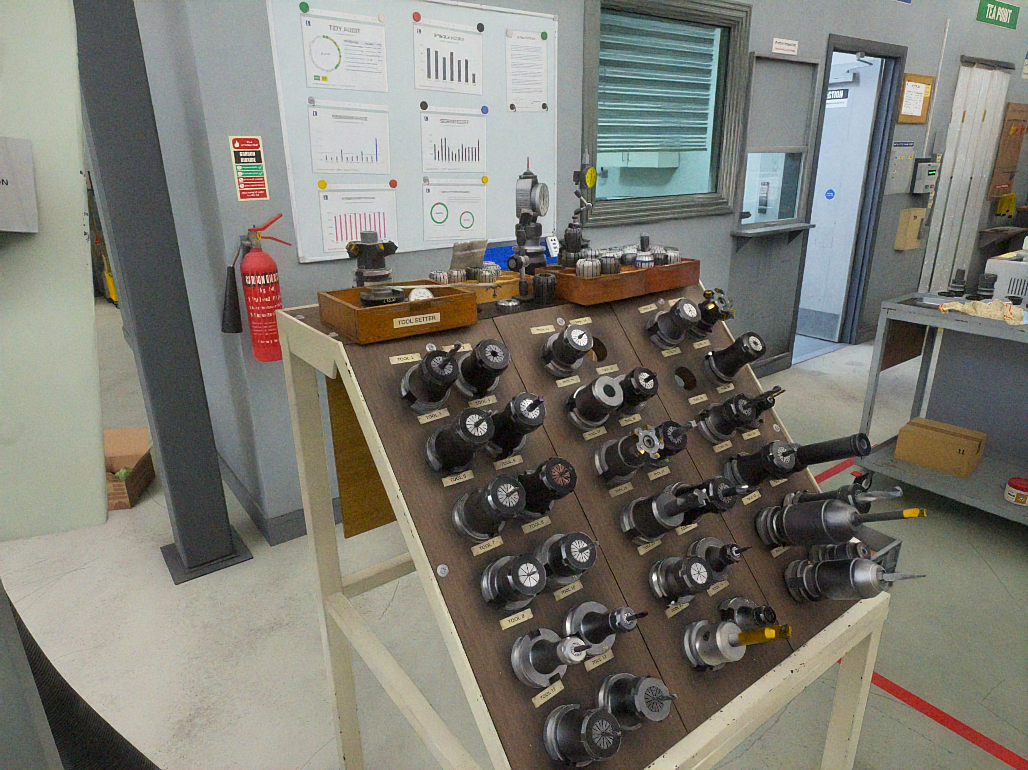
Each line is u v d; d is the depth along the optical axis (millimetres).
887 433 3522
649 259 1126
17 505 566
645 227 3386
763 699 882
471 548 810
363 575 1240
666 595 881
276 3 2098
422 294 933
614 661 830
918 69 4612
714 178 3683
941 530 2625
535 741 743
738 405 1031
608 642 810
